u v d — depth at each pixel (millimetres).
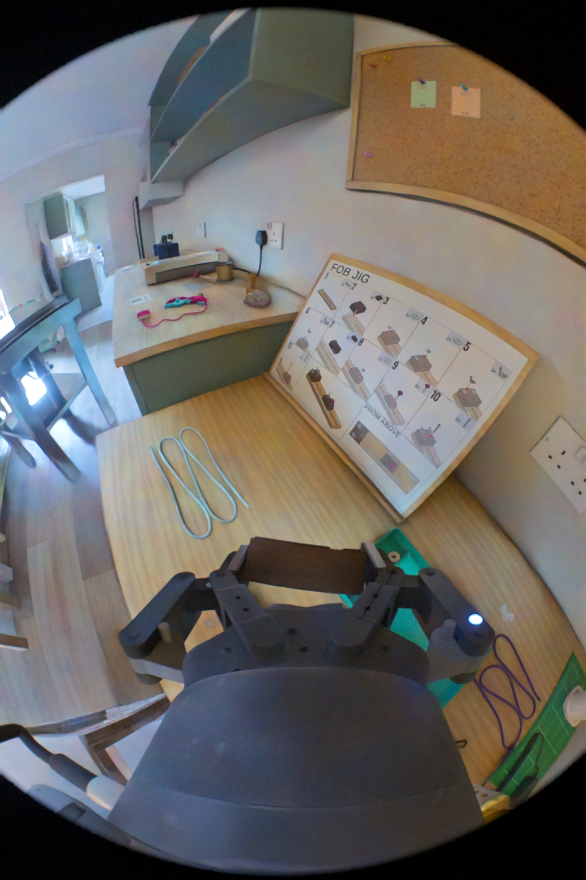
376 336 392
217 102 192
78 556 923
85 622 727
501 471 345
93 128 670
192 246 1269
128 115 709
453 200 208
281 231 575
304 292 635
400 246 345
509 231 177
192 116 451
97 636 701
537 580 273
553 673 137
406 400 361
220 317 515
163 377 500
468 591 286
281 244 606
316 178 389
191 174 834
